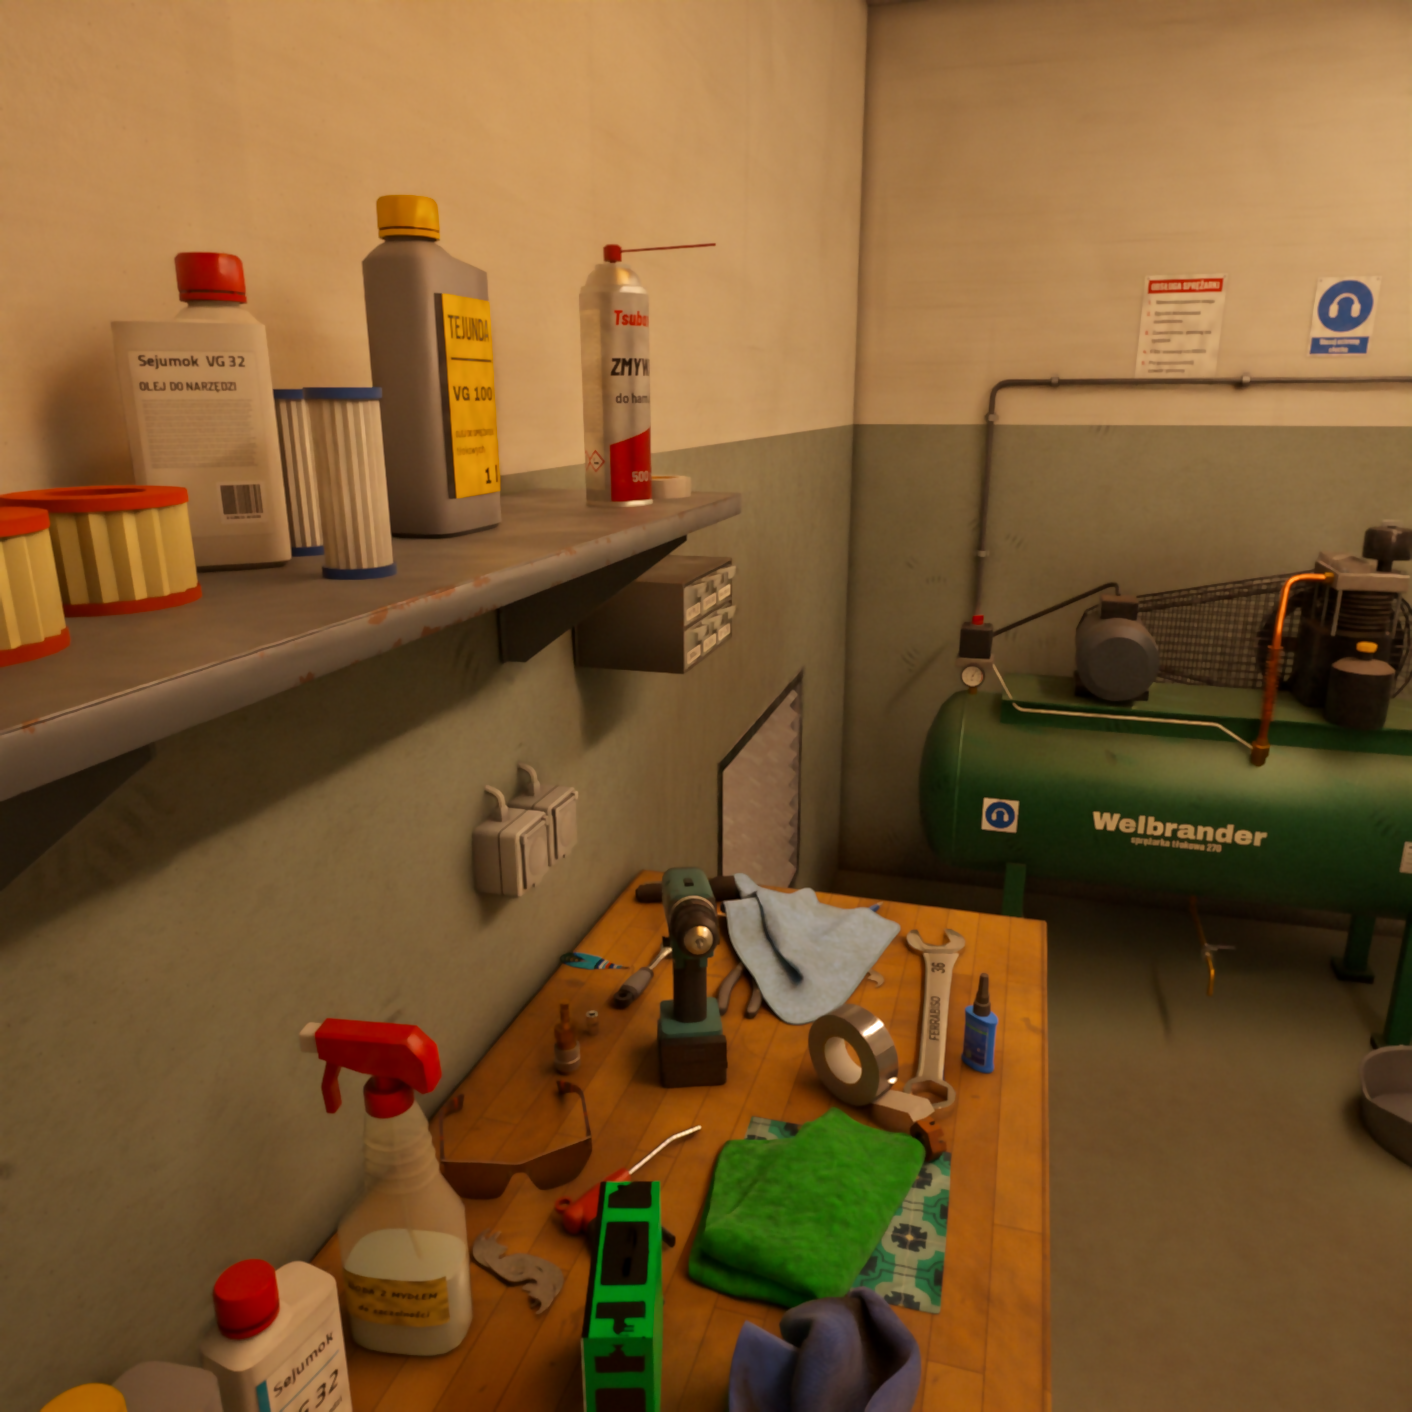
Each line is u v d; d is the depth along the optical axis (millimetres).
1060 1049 2658
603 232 1331
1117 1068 2582
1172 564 3097
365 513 595
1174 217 2858
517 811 1175
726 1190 946
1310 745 2550
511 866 1123
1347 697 2454
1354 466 2896
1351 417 2866
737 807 2281
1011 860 2773
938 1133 996
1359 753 2521
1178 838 2589
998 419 3104
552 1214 941
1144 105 2809
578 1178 984
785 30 2101
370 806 943
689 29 1572
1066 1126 2377
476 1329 825
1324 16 2648
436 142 959
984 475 3180
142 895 700
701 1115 1070
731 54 1777
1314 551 2980
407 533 775
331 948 904
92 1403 510
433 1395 770
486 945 1179
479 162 1033
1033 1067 1145
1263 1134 2350
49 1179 647
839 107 2665
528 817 1158
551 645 1280
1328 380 2835
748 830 2424
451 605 580
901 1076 1130
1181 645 2920
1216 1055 2632
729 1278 861
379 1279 780
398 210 718
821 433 2775
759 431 2155
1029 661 3292
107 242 634
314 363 823
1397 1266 1993
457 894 1107
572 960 1366
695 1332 822
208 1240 787
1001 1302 848
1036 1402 764
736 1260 855
